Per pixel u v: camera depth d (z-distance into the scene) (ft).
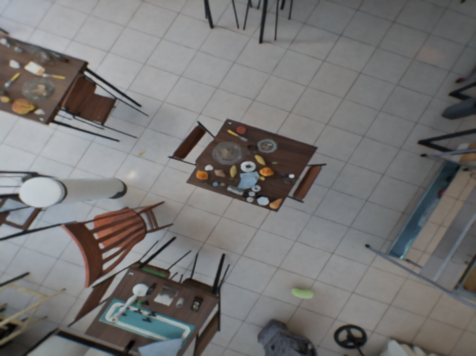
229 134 4.020
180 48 6.542
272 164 4.009
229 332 6.372
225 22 6.559
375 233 6.435
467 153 6.087
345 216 6.444
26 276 6.398
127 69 6.527
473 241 3.873
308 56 6.541
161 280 3.964
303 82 6.525
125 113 6.500
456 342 6.373
